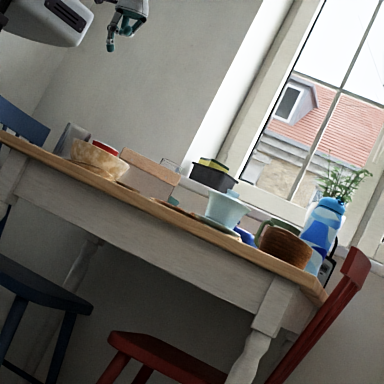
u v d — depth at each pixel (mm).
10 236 2323
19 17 1387
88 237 2133
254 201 2412
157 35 2365
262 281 1421
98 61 2395
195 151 2305
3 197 1589
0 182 1599
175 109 2287
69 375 2167
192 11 2355
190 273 1460
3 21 1265
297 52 2520
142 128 2299
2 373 2202
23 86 2296
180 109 2283
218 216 1476
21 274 1812
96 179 1510
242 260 1441
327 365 1994
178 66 2320
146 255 1491
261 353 1389
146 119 2303
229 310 2098
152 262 1485
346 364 1982
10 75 2209
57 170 1585
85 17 1403
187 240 1478
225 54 2290
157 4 2393
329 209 1695
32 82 2332
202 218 1473
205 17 2338
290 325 1657
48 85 2420
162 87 2316
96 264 2230
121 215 1525
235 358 2061
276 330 1388
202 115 2260
